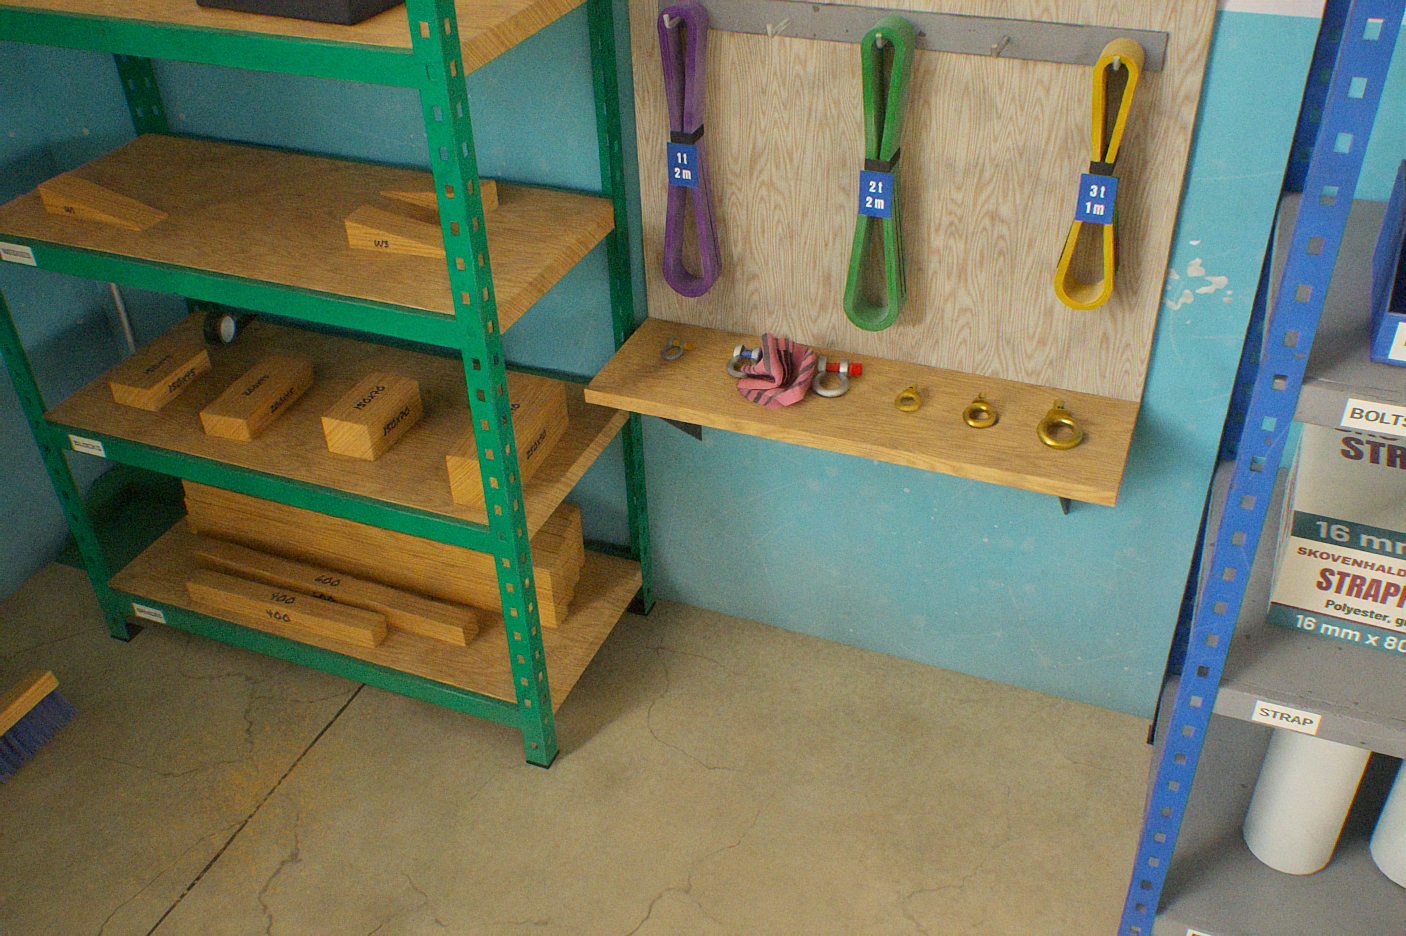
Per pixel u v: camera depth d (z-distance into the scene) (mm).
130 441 2185
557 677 2236
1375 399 1279
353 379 2328
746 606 2501
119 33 1690
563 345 2313
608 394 1992
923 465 1843
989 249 1887
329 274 1870
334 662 2298
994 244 1880
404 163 2224
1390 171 1643
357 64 1576
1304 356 1279
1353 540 1536
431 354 2394
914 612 2348
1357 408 1290
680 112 1904
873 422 1905
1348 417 1299
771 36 1741
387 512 2018
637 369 2047
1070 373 1948
